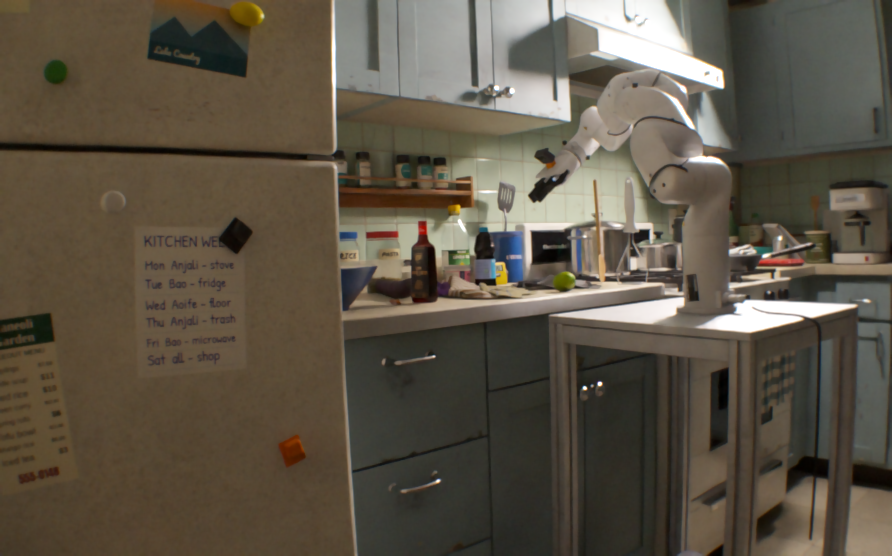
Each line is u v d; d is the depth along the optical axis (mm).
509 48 1842
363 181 1834
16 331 703
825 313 1179
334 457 984
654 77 1578
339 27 1490
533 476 1500
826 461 2589
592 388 1611
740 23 2996
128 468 787
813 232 2619
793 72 2806
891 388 2315
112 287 779
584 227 2099
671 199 1263
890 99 2494
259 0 900
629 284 1751
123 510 780
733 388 1028
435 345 1306
